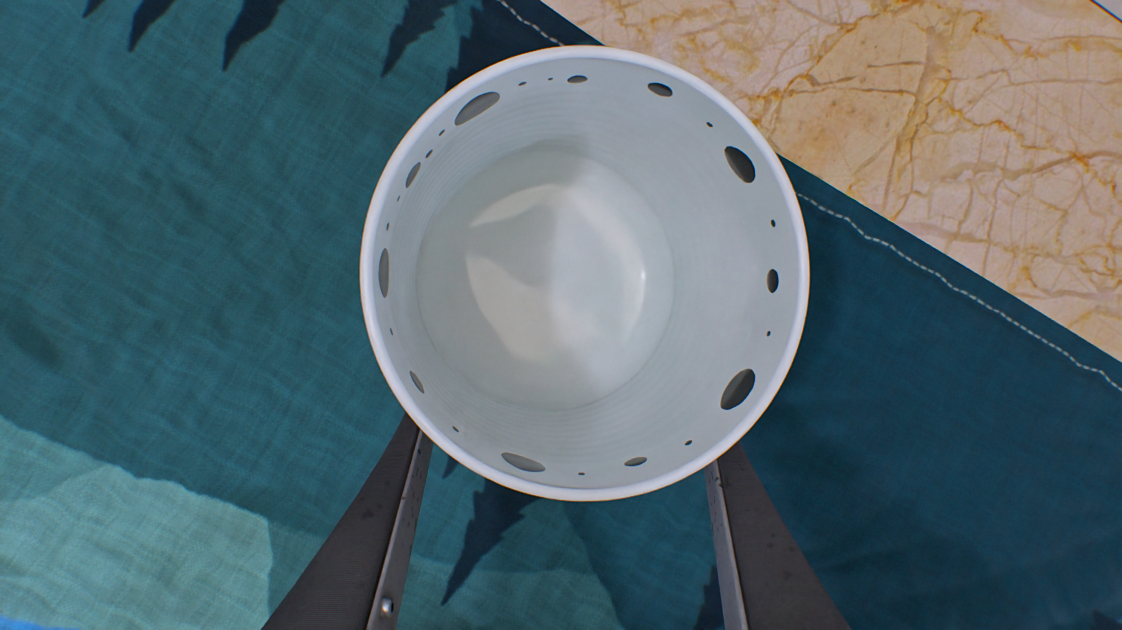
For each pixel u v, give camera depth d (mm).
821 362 246
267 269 223
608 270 227
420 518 229
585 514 235
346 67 226
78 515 217
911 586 250
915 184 251
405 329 169
